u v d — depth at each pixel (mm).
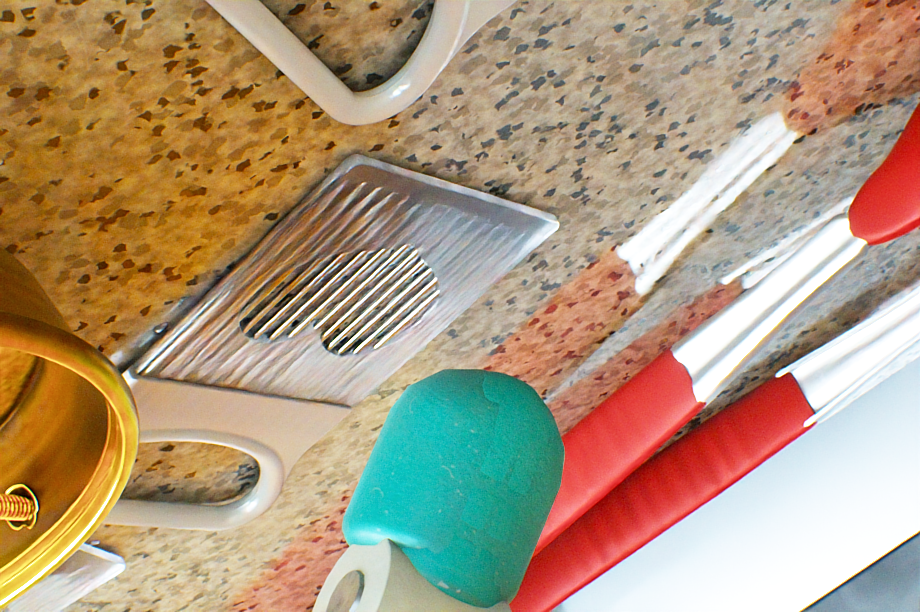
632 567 629
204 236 339
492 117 347
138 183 317
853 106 403
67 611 448
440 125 342
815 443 603
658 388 450
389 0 305
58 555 315
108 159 308
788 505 604
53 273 329
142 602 462
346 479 452
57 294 335
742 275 451
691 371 445
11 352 304
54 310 278
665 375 449
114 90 294
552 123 357
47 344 259
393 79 319
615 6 334
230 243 345
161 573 452
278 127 321
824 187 430
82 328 347
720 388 441
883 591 571
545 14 327
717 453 498
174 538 439
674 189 400
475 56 328
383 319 394
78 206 316
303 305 370
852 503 593
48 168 304
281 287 365
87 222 320
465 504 201
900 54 393
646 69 356
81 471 309
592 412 464
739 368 437
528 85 343
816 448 602
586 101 356
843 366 487
